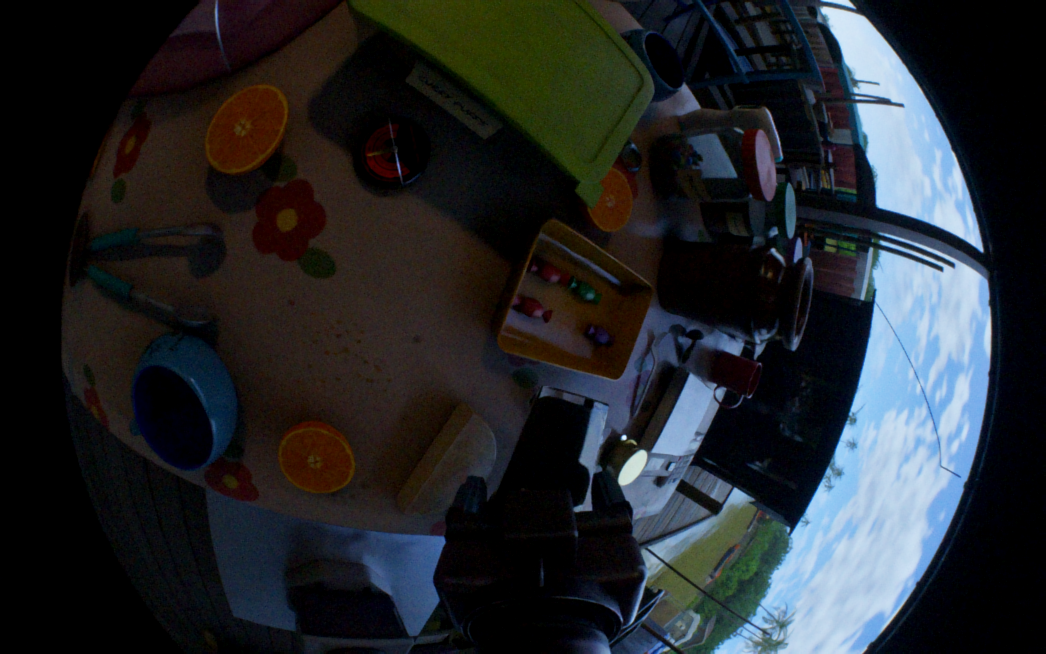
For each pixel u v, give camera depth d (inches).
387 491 11.56
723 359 24.65
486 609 3.54
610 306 15.44
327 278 8.60
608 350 16.05
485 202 10.85
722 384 24.71
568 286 13.38
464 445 11.61
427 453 11.90
